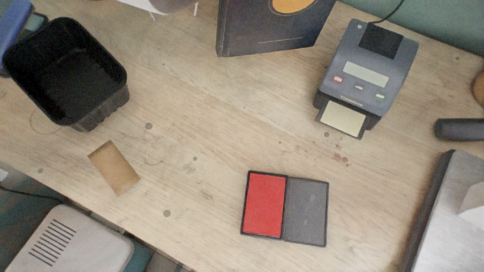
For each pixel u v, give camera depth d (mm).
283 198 646
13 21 713
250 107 719
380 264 623
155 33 776
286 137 698
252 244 632
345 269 620
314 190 661
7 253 1308
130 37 772
